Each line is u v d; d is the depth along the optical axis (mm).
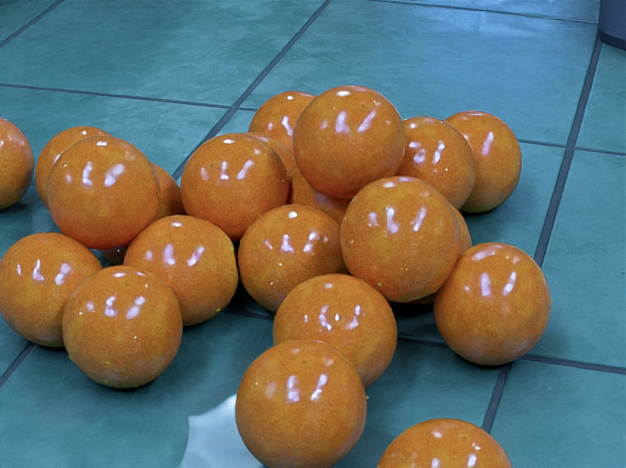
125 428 756
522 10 1363
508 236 942
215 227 835
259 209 849
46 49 1302
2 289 798
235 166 841
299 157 830
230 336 839
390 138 817
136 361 753
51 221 981
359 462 725
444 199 771
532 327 766
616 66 1223
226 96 1178
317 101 826
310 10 1373
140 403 778
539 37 1292
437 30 1312
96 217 804
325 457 681
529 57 1244
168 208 886
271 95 1176
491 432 744
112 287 752
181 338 783
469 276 764
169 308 764
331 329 733
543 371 795
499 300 755
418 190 762
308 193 873
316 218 825
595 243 929
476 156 927
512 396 774
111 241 821
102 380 766
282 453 677
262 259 817
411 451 622
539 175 1025
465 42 1281
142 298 752
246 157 845
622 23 1246
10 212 995
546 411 759
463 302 762
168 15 1374
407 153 868
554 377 789
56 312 792
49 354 825
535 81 1192
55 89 1211
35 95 1197
